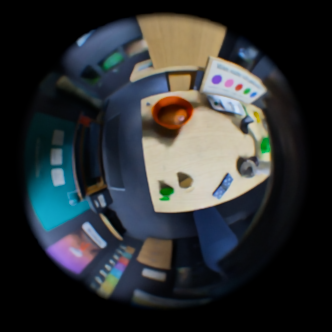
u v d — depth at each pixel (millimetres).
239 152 215
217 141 243
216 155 248
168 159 289
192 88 265
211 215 616
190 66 92
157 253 637
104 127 1295
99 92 872
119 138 1180
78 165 637
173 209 296
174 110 268
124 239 1144
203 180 265
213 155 251
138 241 1190
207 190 262
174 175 288
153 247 821
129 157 1145
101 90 848
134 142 1113
